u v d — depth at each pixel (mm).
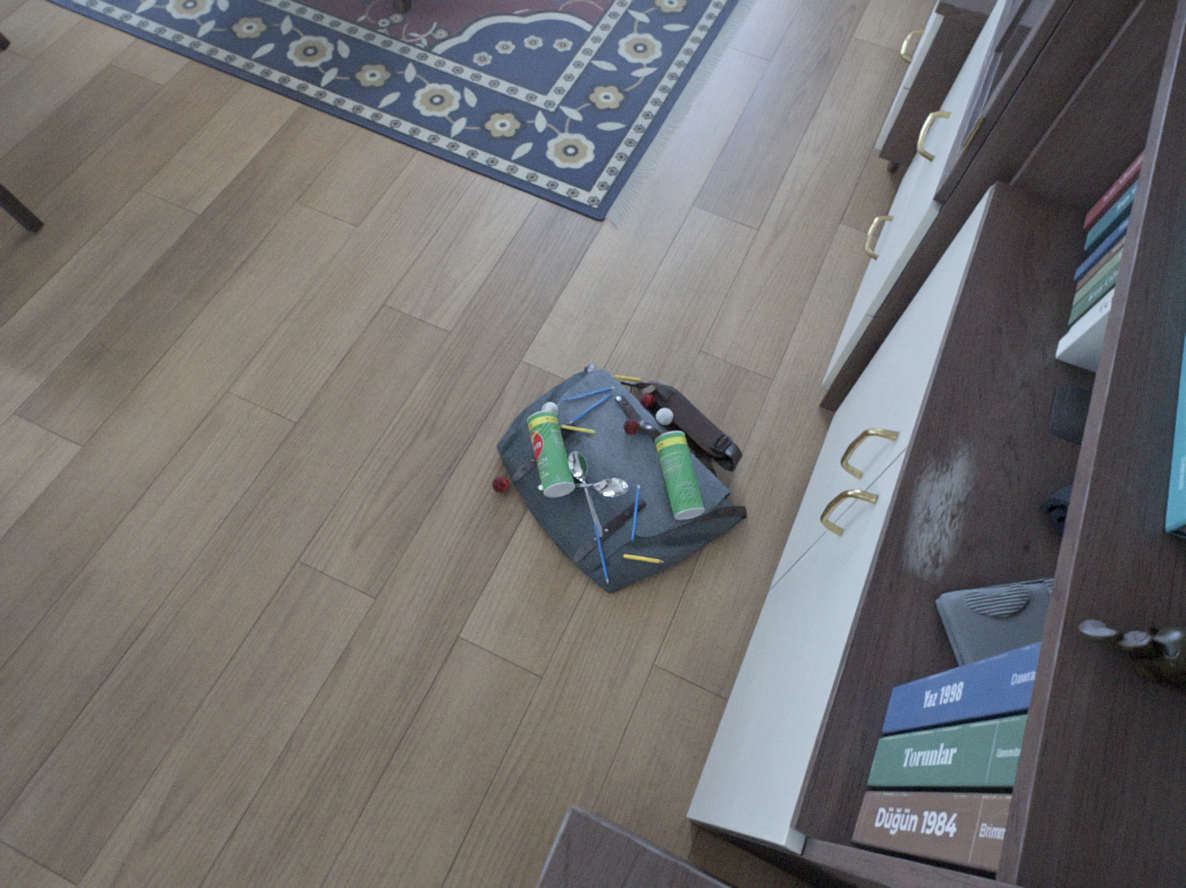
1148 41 791
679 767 1390
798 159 2066
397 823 1339
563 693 1441
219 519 1574
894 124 1869
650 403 1674
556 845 661
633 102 2140
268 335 1773
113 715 1405
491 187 1993
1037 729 395
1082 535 438
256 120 2071
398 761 1382
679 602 1525
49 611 1484
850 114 2147
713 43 2262
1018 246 944
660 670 1464
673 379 1752
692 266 1897
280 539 1558
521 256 1896
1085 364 862
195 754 1379
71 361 1727
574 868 654
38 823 1327
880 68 2232
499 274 1870
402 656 1463
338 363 1745
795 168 2052
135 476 1610
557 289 1855
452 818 1344
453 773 1376
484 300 1834
